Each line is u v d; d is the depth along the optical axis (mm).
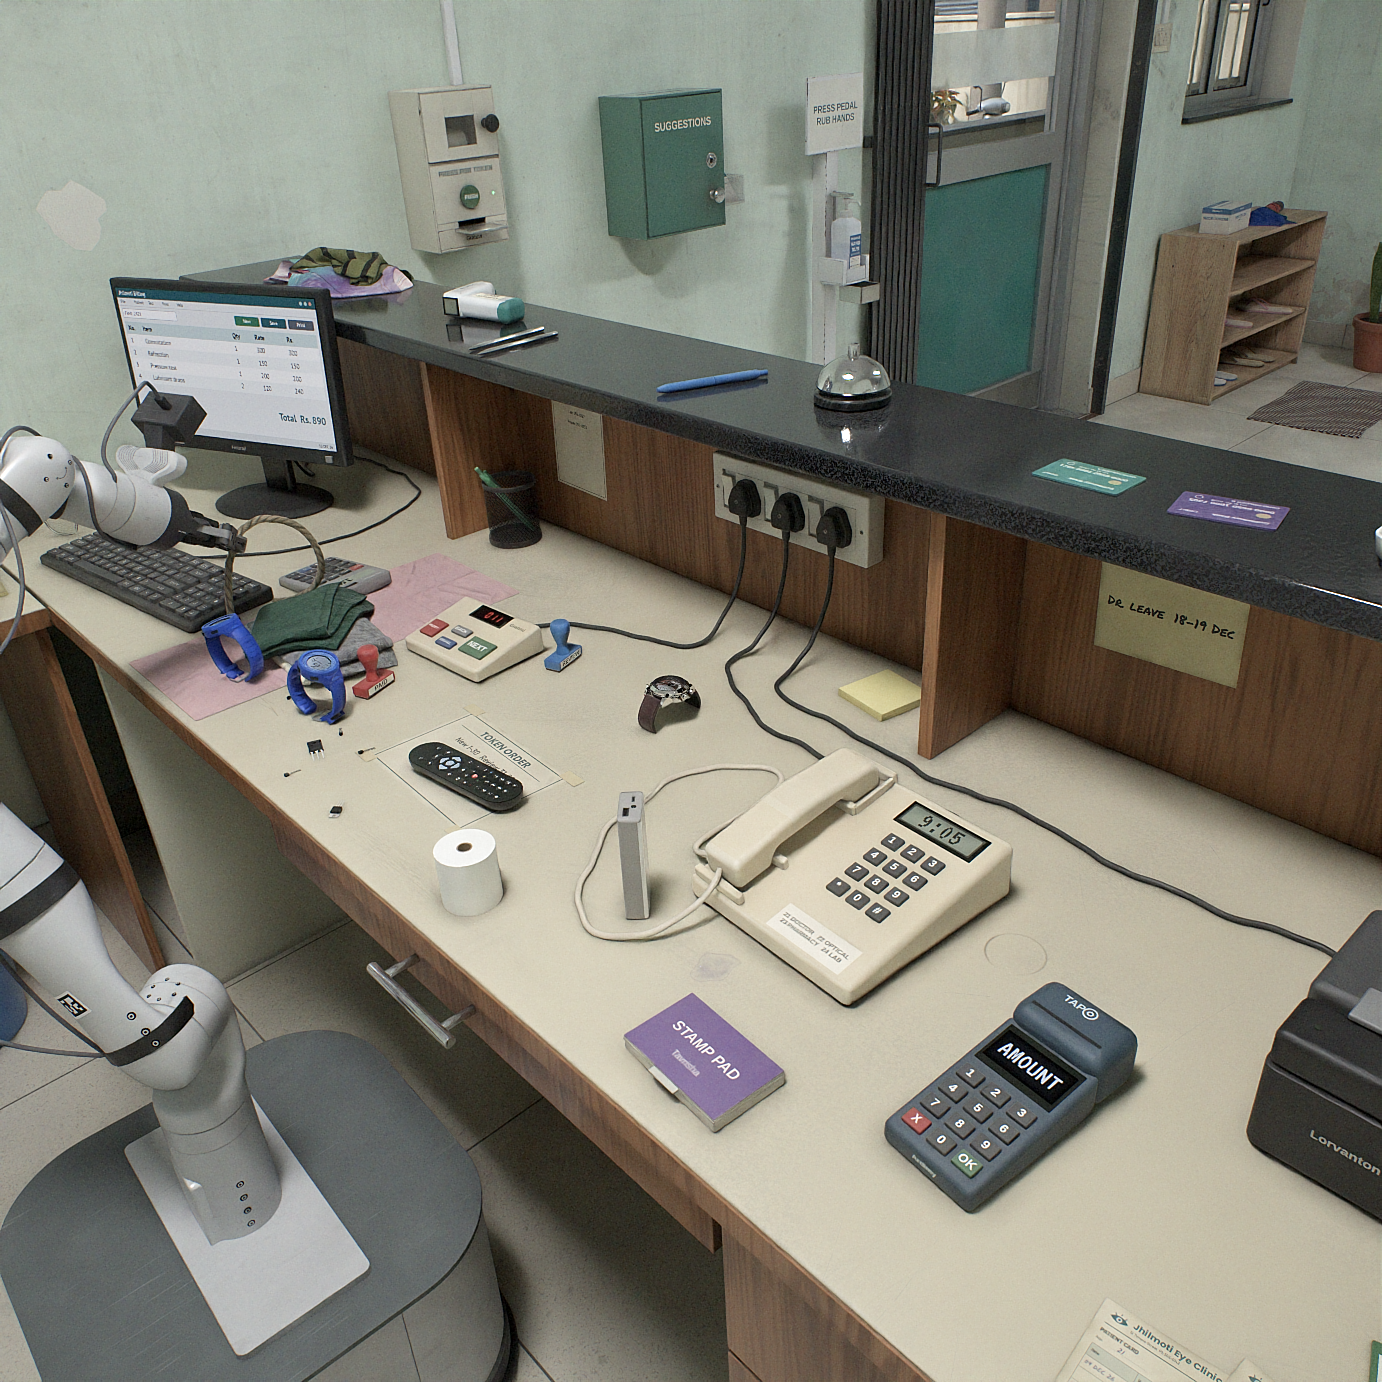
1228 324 4844
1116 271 4417
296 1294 1256
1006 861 1037
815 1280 759
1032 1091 840
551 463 1850
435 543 1858
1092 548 989
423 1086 1892
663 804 1219
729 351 1532
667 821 1193
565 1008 976
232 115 2198
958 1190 791
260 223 2298
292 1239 1313
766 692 1407
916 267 3646
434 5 2385
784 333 3390
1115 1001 953
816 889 1037
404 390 2105
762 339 3338
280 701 1444
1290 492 1025
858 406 1276
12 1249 1330
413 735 1360
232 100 2189
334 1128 1455
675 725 1352
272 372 1860
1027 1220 788
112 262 2144
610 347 1580
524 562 1776
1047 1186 809
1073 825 1156
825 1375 829
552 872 1131
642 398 1366
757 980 993
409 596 1688
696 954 1024
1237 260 5035
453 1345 1335
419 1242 1314
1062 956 1001
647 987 992
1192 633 1149
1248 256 5096
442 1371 1336
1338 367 5091
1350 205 5126
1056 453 1138
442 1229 1327
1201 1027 925
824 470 1180
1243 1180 806
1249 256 5095
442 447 1794
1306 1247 761
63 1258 1318
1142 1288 743
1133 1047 858
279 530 1937
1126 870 1085
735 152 3043
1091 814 1170
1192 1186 804
